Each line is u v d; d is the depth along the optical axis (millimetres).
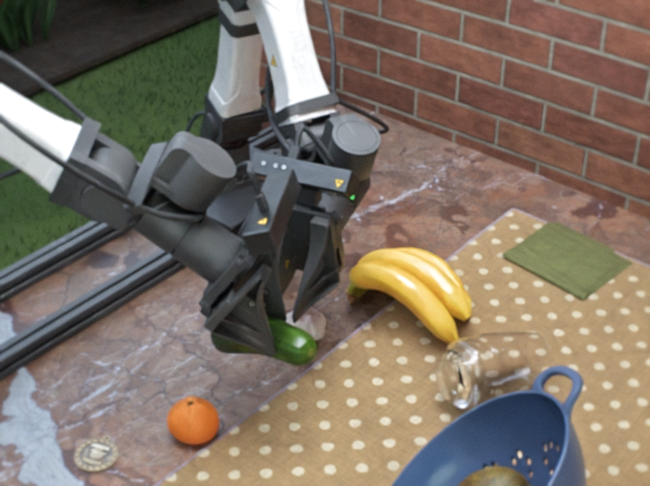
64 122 995
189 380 1230
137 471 1102
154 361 1259
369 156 1146
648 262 1438
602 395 1203
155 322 1324
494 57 2153
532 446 1013
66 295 1372
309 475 1099
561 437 970
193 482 1089
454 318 1331
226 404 1195
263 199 986
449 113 2306
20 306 1350
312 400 1200
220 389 1217
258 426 1163
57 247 1424
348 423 1167
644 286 1387
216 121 1450
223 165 1002
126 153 1027
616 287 1386
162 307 1351
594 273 1409
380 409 1187
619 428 1154
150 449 1131
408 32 2275
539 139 2175
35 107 985
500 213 1547
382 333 1305
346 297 1371
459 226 1517
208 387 1220
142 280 1364
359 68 2423
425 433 1153
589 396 1202
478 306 1352
